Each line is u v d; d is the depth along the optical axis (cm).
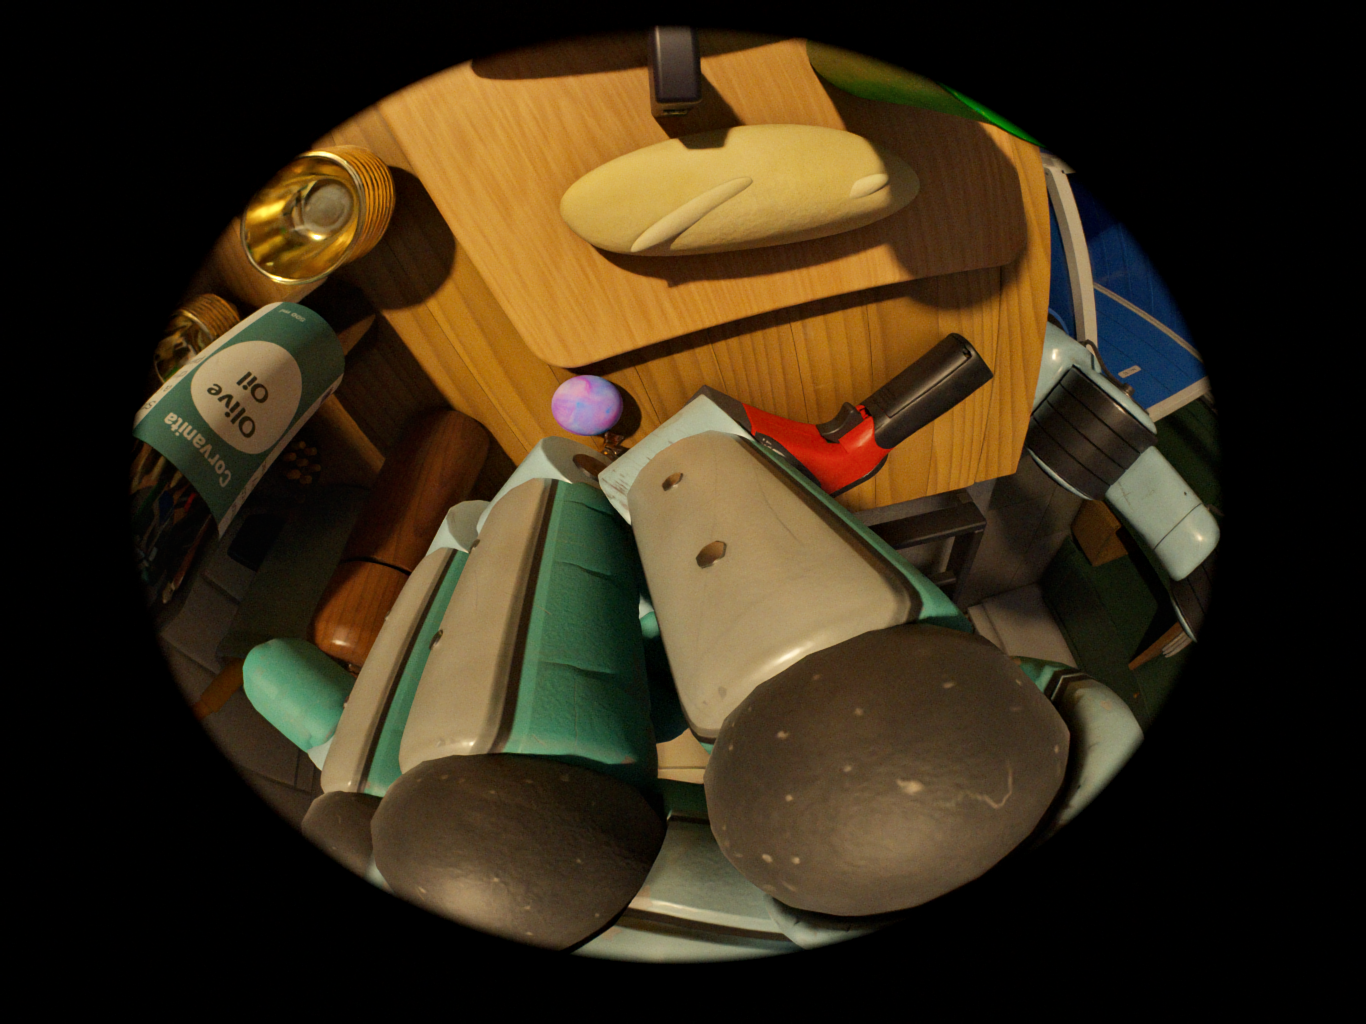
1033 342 23.7
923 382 22.9
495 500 6.7
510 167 14.4
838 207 13.6
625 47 10.5
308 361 15.3
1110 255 66.6
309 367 15.4
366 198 12.4
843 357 24.7
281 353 13.9
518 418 26.7
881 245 17.7
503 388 25.0
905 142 13.7
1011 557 212.7
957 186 15.1
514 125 12.9
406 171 15.1
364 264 18.4
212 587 26.1
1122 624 157.4
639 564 7.1
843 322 23.0
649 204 13.5
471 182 14.7
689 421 5.2
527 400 25.8
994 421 28.6
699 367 24.9
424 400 25.1
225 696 17.1
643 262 18.3
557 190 15.5
